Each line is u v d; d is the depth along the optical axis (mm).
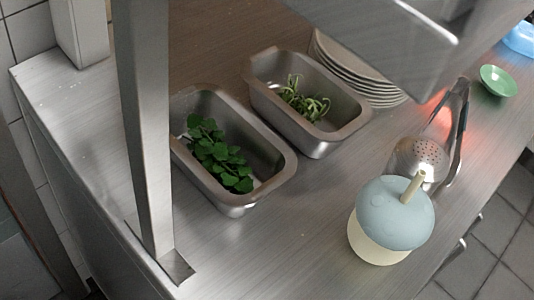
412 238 417
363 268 481
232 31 719
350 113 572
